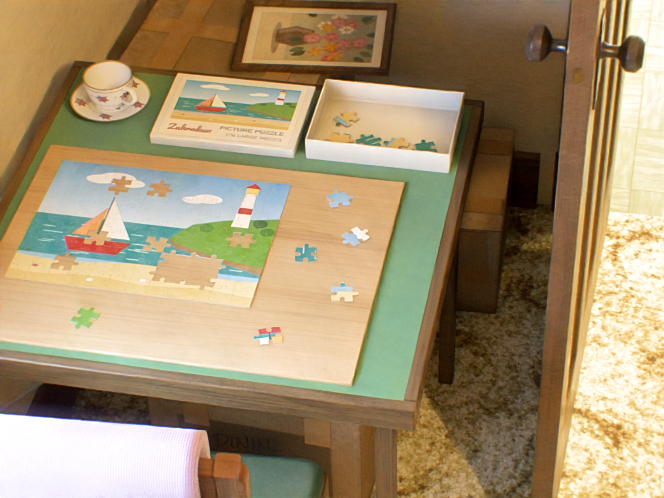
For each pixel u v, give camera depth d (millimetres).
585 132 2415
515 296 3626
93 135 2958
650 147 3986
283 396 2489
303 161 2887
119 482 1980
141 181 2848
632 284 3643
